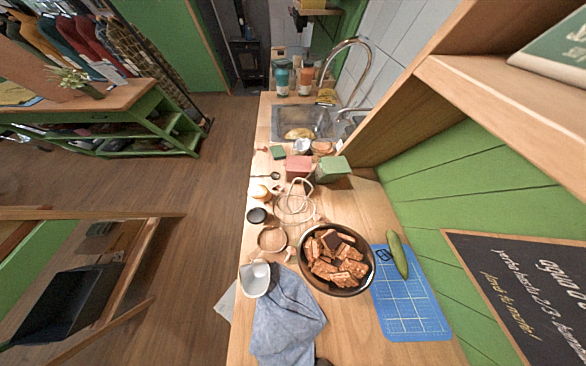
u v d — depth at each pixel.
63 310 0.756
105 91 0.964
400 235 0.398
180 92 1.495
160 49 1.777
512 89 0.107
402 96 0.207
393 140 0.334
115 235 0.854
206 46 1.749
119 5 1.402
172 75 1.378
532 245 0.190
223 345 0.825
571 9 0.120
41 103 0.878
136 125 1.203
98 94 0.883
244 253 0.374
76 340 0.839
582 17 0.100
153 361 0.793
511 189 0.210
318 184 0.494
